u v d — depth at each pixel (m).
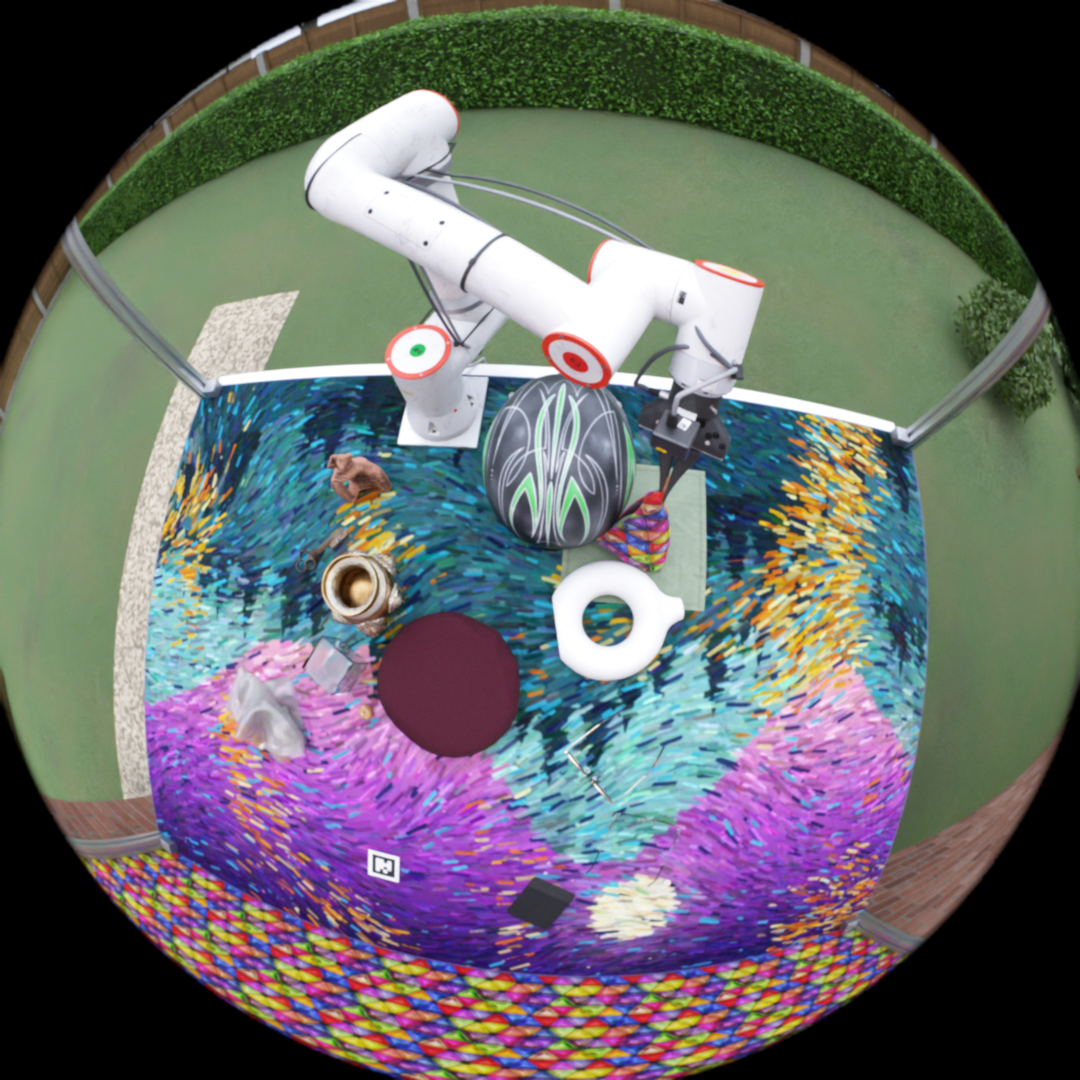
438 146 0.466
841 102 1.520
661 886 0.721
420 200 0.408
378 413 0.987
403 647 0.803
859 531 0.884
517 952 0.686
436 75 2.220
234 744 0.812
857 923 0.597
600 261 0.472
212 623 0.881
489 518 0.918
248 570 0.909
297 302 2.069
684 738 0.801
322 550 0.906
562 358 0.473
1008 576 1.558
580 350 0.442
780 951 0.626
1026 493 1.668
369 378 1.012
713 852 0.735
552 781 0.791
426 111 0.410
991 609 1.527
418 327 0.776
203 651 0.865
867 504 0.899
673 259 0.449
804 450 0.934
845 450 0.932
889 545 0.873
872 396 1.827
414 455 0.958
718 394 0.507
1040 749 1.147
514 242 0.431
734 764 0.782
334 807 0.781
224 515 0.944
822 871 0.692
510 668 0.794
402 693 0.782
